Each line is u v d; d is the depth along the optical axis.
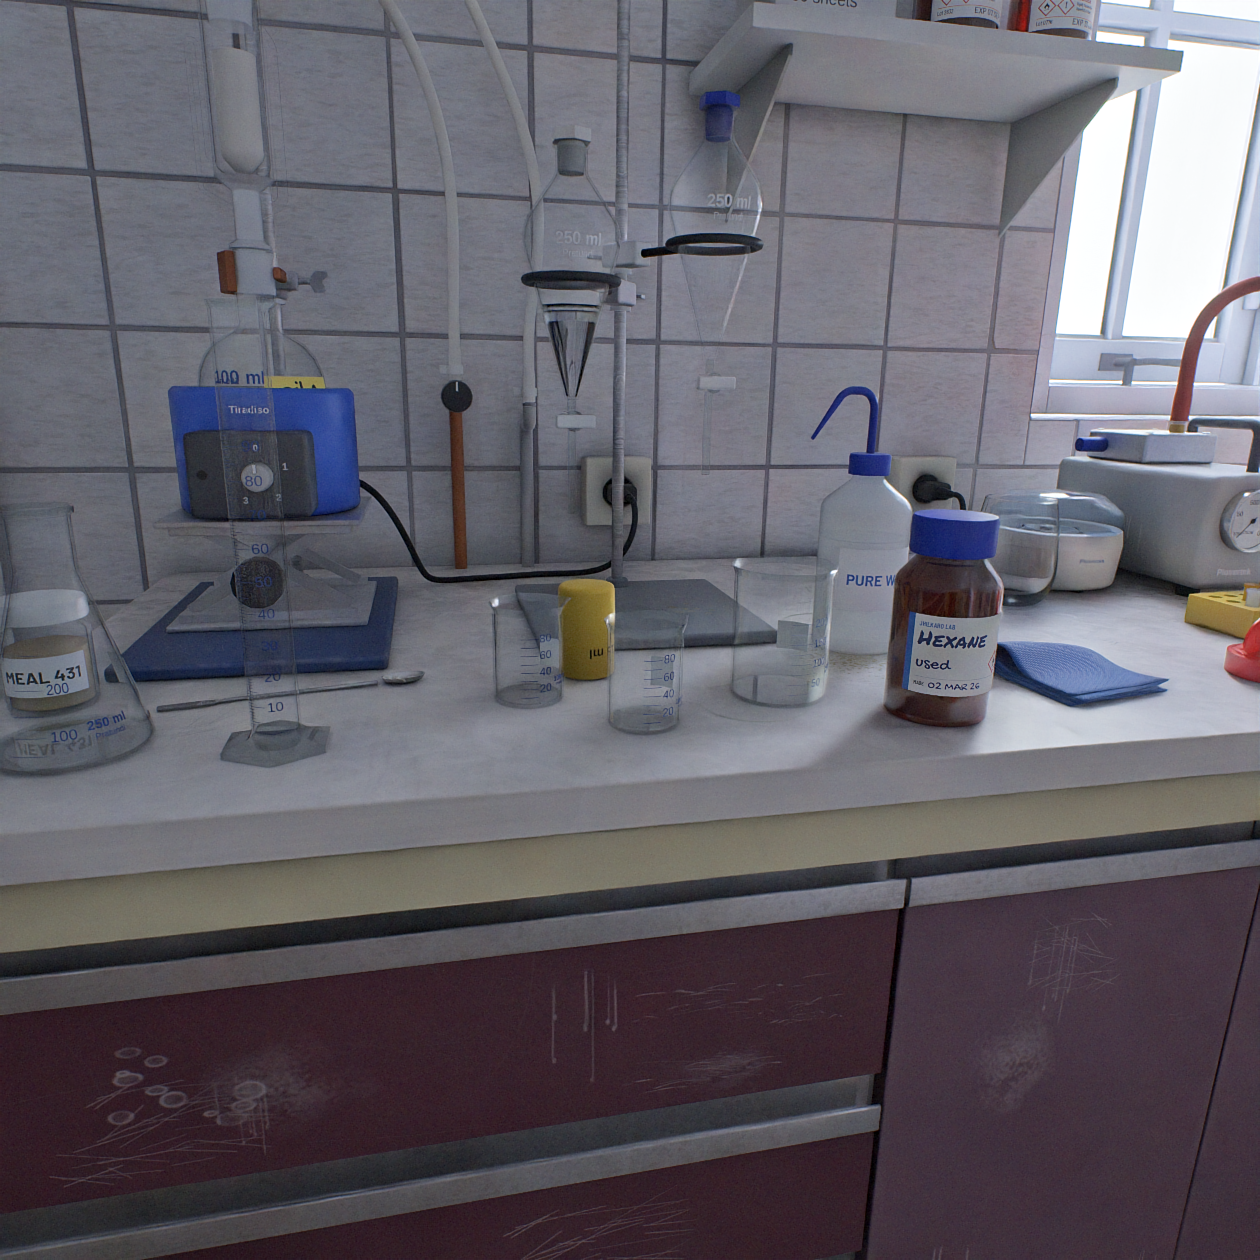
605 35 0.983
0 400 0.950
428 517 1.079
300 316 0.991
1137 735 0.588
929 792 0.553
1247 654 0.702
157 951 0.520
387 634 0.748
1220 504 0.939
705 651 0.756
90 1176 0.532
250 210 0.731
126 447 0.989
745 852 0.550
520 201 1.008
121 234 0.934
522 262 1.026
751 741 0.567
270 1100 0.545
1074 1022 0.675
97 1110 0.522
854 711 0.622
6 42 0.871
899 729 0.591
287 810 0.468
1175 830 0.666
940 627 0.577
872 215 1.098
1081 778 0.576
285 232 0.966
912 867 0.623
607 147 1.013
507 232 1.014
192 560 1.034
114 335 0.958
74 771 0.508
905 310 1.139
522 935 0.548
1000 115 1.062
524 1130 0.611
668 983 0.585
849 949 0.610
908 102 1.019
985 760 0.556
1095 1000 0.674
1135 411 1.329
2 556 0.990
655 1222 0.638
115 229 0.932
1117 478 1.063
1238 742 0.597
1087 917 0.650
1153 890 0.657
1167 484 0.991
